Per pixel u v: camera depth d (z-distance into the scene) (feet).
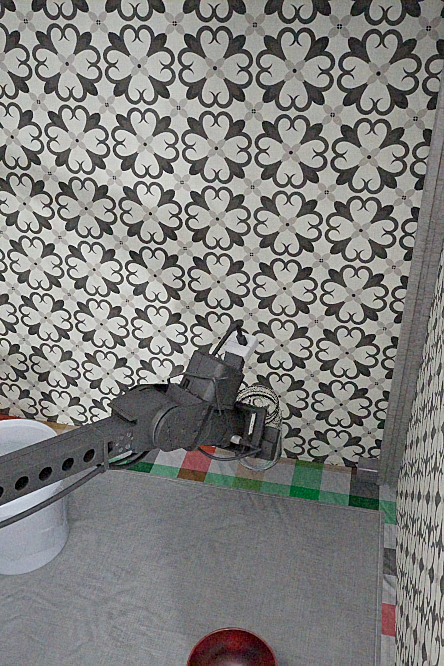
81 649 3.225
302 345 3.883
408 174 3.200
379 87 3.016
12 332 4.362
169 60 3.170
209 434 2.665
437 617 2.163
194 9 3.019
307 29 2.955
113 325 4.132
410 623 2.782
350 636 3.271
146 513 3.982
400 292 3.550
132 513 3.983
